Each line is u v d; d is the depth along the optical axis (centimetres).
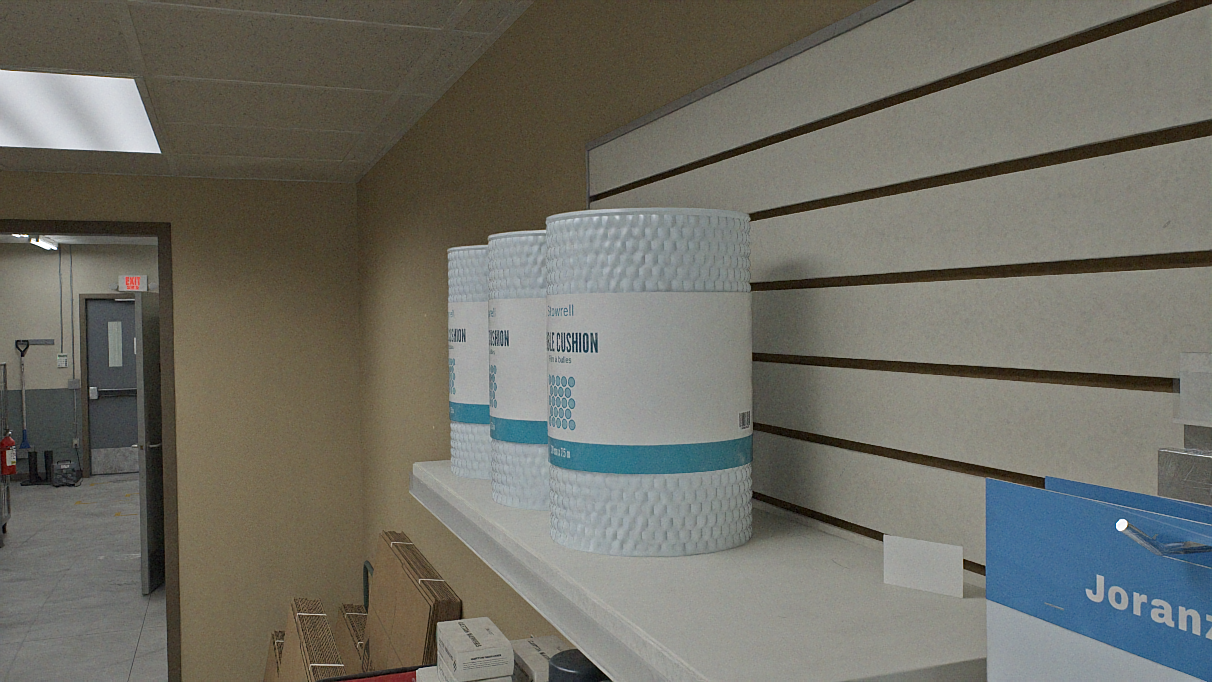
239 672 427.4
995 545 50.7
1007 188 73.8
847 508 93.7
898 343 86.1
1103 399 66.2
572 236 90.0
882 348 88.2
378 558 333.2
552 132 180.5
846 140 92.7
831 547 90.8
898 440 86.4
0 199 392.0
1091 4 66.4
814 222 97.9
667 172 133.0
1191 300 60.0
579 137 167.0
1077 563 45.7
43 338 1172.6
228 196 421.9
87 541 846.6
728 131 114.1
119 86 253.4
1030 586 48.5
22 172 394.5
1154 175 62.2
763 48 110.2
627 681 69.3
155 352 698.7
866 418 90.6
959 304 78.9
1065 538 46.4
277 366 430.3
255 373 427.2
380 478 390.8
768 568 83.5
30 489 1113.4
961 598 74.1
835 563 84.9
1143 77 62.8
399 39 215.0
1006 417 74.4
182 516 418.0
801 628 67.5
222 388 422.6
